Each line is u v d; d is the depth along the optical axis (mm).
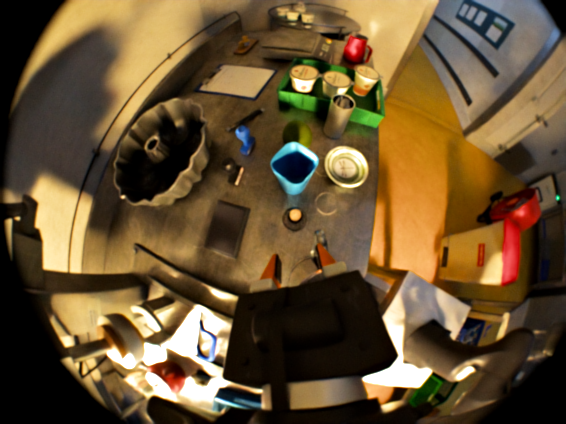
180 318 214
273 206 341
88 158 211
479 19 812
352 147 405
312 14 606
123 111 298
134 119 309
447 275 942
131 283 197
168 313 212
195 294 249
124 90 272
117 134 301
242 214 319
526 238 1199
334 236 328
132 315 163
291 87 460
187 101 311
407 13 739
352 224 339
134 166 300
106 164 255
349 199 358
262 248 310
